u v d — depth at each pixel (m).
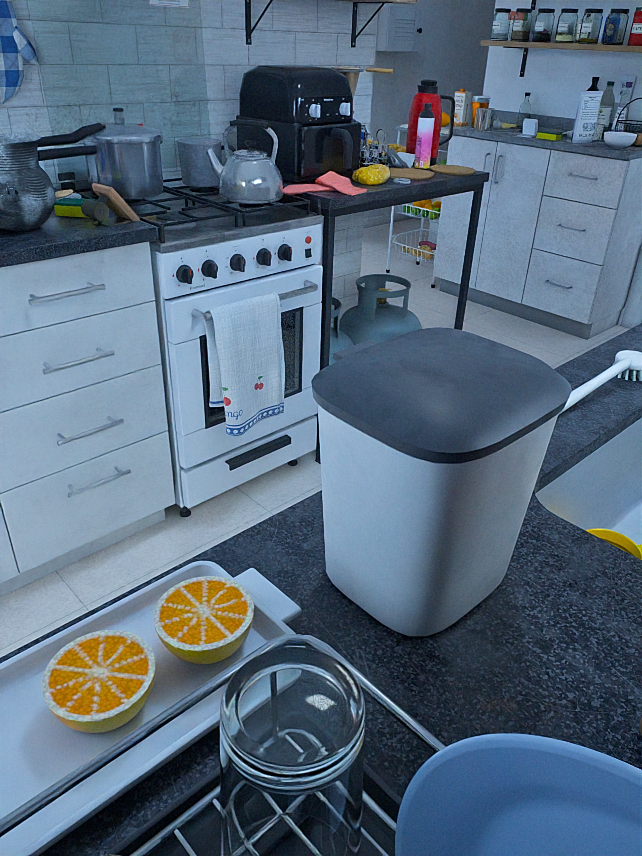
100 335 1.561
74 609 1.710
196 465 1.922
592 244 3.145
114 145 1.704
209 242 1.645
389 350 0.489
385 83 4.795
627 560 0.590
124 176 1.745
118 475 1.707
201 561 0.544
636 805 0.201
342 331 2.618
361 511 0.472
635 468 0.932
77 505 1.707
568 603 0.542
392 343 0.503
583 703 0.460
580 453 0.755
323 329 2.080
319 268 1.924
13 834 0.369
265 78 1.947
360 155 2.145
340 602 0.534
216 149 1.930
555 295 3.371
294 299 1.905
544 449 0.483
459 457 0.400
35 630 1.647
